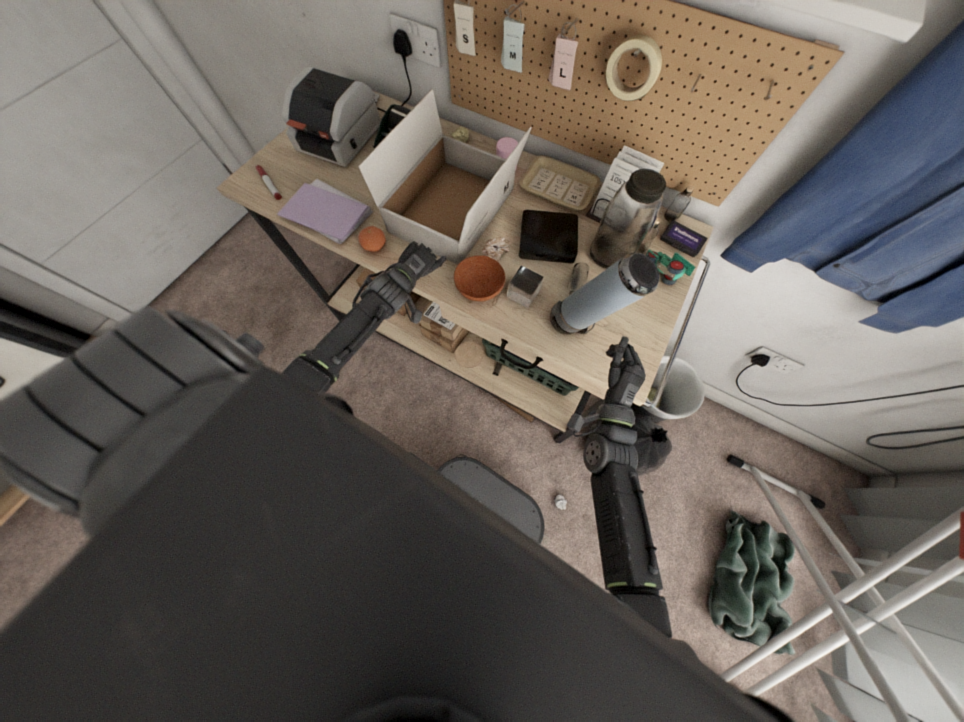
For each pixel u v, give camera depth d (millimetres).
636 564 473
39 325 1384
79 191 1391
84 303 1552
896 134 594
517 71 867
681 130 798
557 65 772
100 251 1534
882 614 972
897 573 1303
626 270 593
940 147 580
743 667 1178
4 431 146
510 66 822
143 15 1323
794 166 765
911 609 1134
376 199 826
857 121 659
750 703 136
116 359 166
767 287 1044
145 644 103
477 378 1422
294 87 925
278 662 102
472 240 881
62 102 1250
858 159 649
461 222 934
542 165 1020
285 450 124
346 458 124
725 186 850
